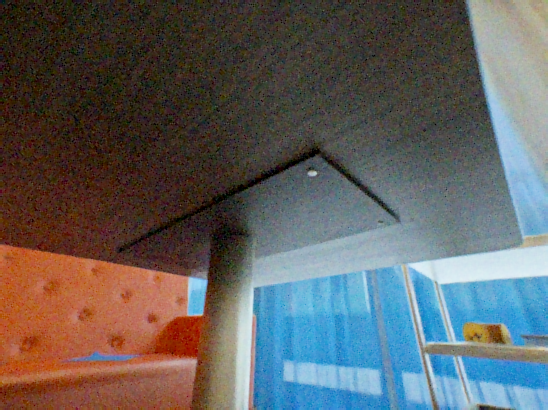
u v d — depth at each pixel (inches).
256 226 19.11
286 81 8.54
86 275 50.46
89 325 47.01
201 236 21.23
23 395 24.74
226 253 19.80
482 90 8.75
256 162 12.53
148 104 9.49
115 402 29.18
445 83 8.52
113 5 6.71
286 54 7.72
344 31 7.12
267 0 6.51
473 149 11.41
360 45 7.45
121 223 19.68
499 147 11.29
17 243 24.33
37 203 16.88
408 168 12.74
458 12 6.73
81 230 21.14
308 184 13.79
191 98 9.21
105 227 20.47
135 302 54.41
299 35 7.23
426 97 9.00
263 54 7.73
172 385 33.84
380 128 10.36
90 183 14.54
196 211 17.47
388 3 6.54
